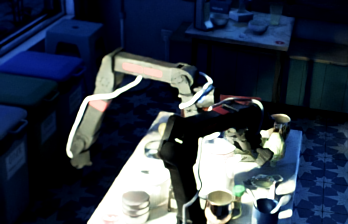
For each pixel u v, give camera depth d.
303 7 4.179
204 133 1.453
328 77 4.071
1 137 2.469
